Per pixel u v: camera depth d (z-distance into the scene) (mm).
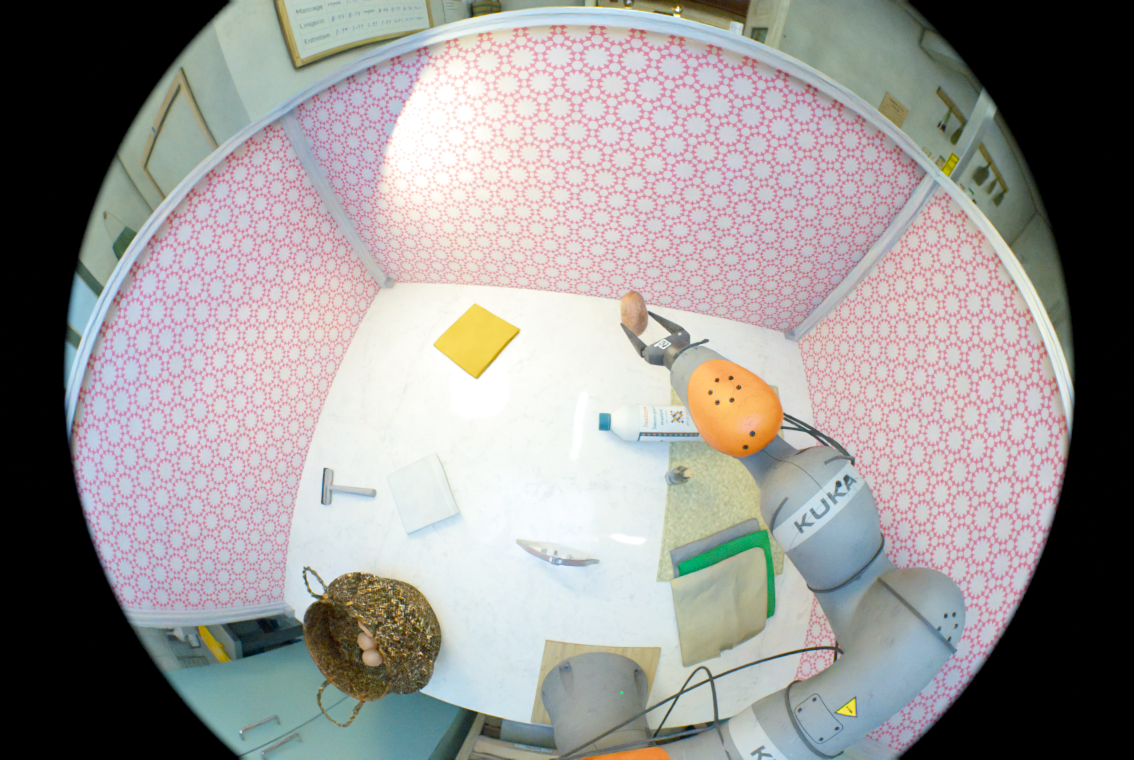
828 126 244
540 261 739
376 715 315
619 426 601
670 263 669
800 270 565
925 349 287
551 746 509
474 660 416
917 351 310
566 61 283
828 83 166
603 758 127
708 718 313
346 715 251
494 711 348
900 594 93
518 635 454
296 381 565
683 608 458
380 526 546
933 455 239
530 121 394
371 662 310
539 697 370
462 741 450
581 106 359
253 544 358
